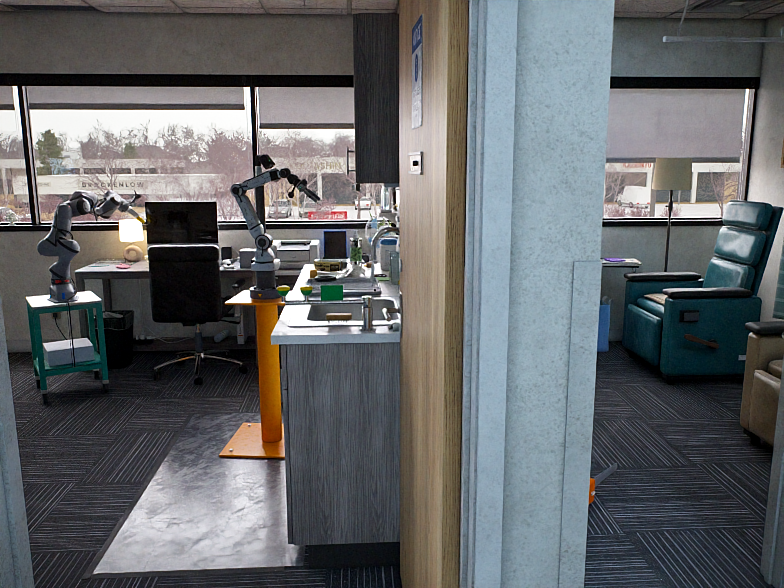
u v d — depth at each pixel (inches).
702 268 226.25
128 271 191.51
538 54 47.02
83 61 201.54
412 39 71.22
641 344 193.23
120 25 200.27
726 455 139.75
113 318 195.63
